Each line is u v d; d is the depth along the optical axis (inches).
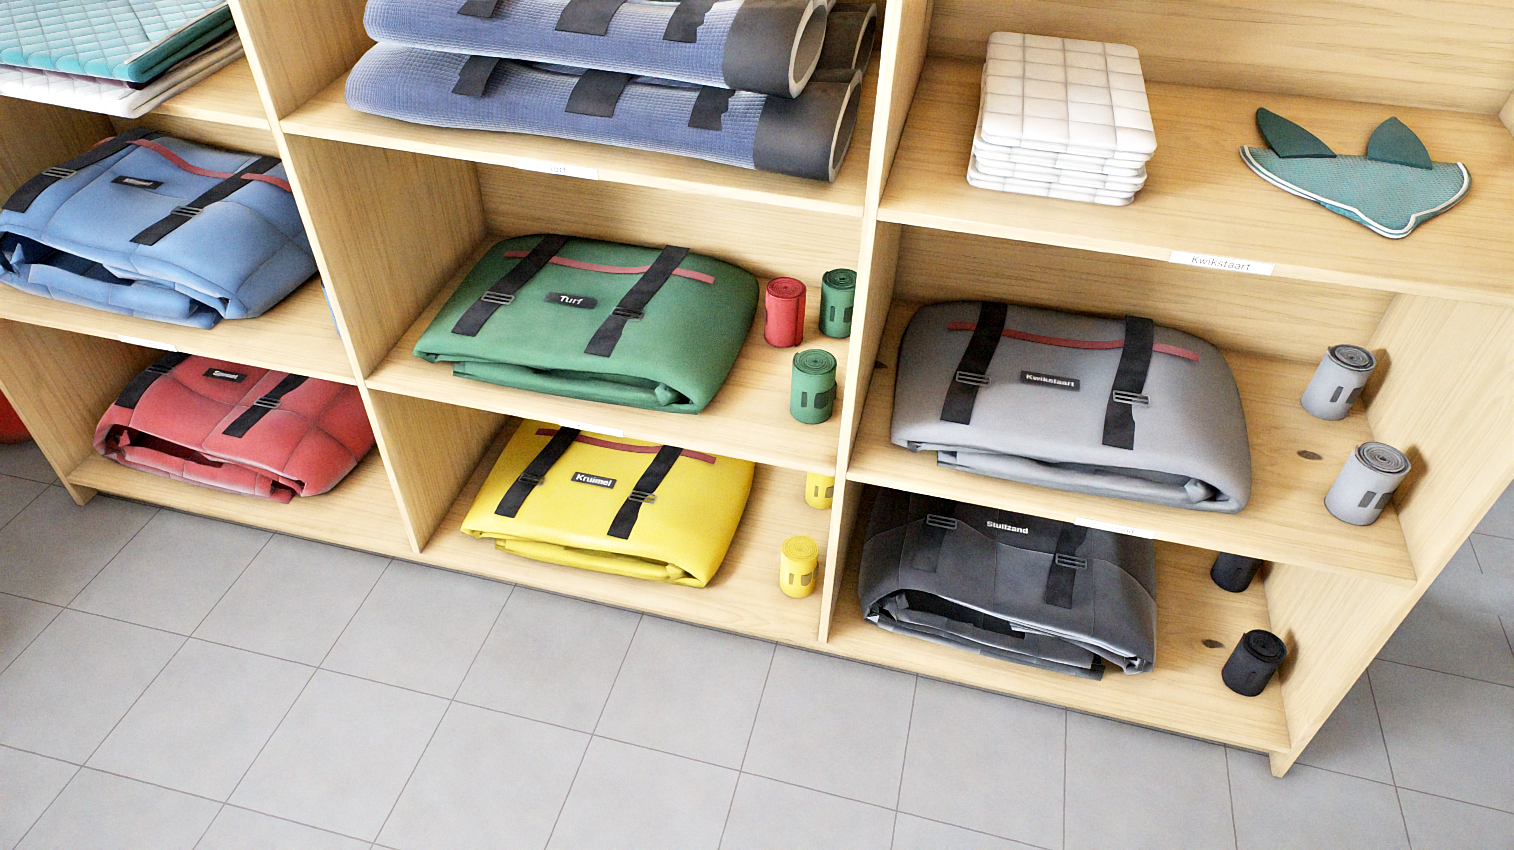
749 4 51.17
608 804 72.86
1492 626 85.95
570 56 52.86
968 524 78.67
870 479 65.52
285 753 75.56
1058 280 75.57
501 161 56.29
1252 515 63.32
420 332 76.08
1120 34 63.10
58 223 74.62
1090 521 62.96
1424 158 55.87
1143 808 73.31
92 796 73.02
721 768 75.04
